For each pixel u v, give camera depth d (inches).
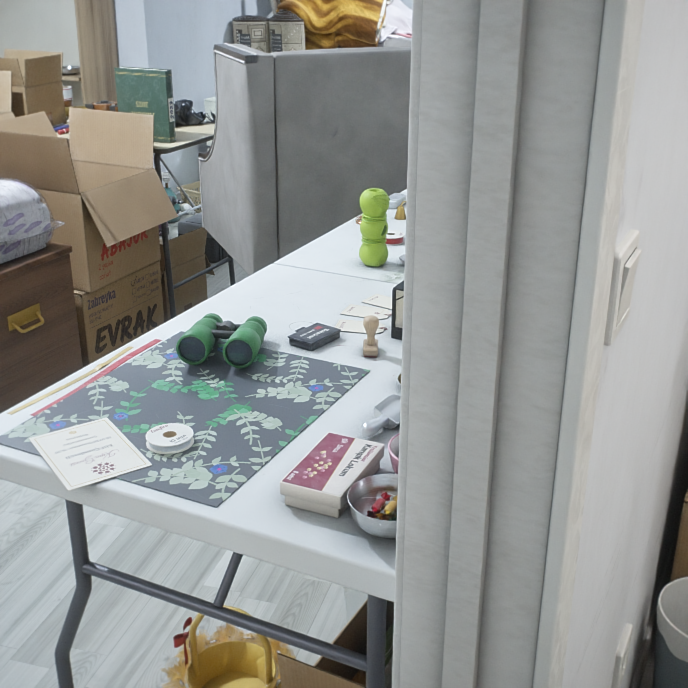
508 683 31.20
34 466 49.96
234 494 47.35
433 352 28.04
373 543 43.54
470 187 25.21
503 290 25.97
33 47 198.78
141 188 123.96
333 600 85.04
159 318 134.83
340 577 42.95
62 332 116.50
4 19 200.77
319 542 43.59
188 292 147.48
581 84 23.46
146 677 76.04
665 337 49.36
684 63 37.11
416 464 29.74
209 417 54.84
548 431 27.26
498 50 23.60
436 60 24.88
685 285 54.42
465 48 24.43
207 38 217.77
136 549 92.05
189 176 216.75
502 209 25.02
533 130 24.39
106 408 55.84
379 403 54.40
